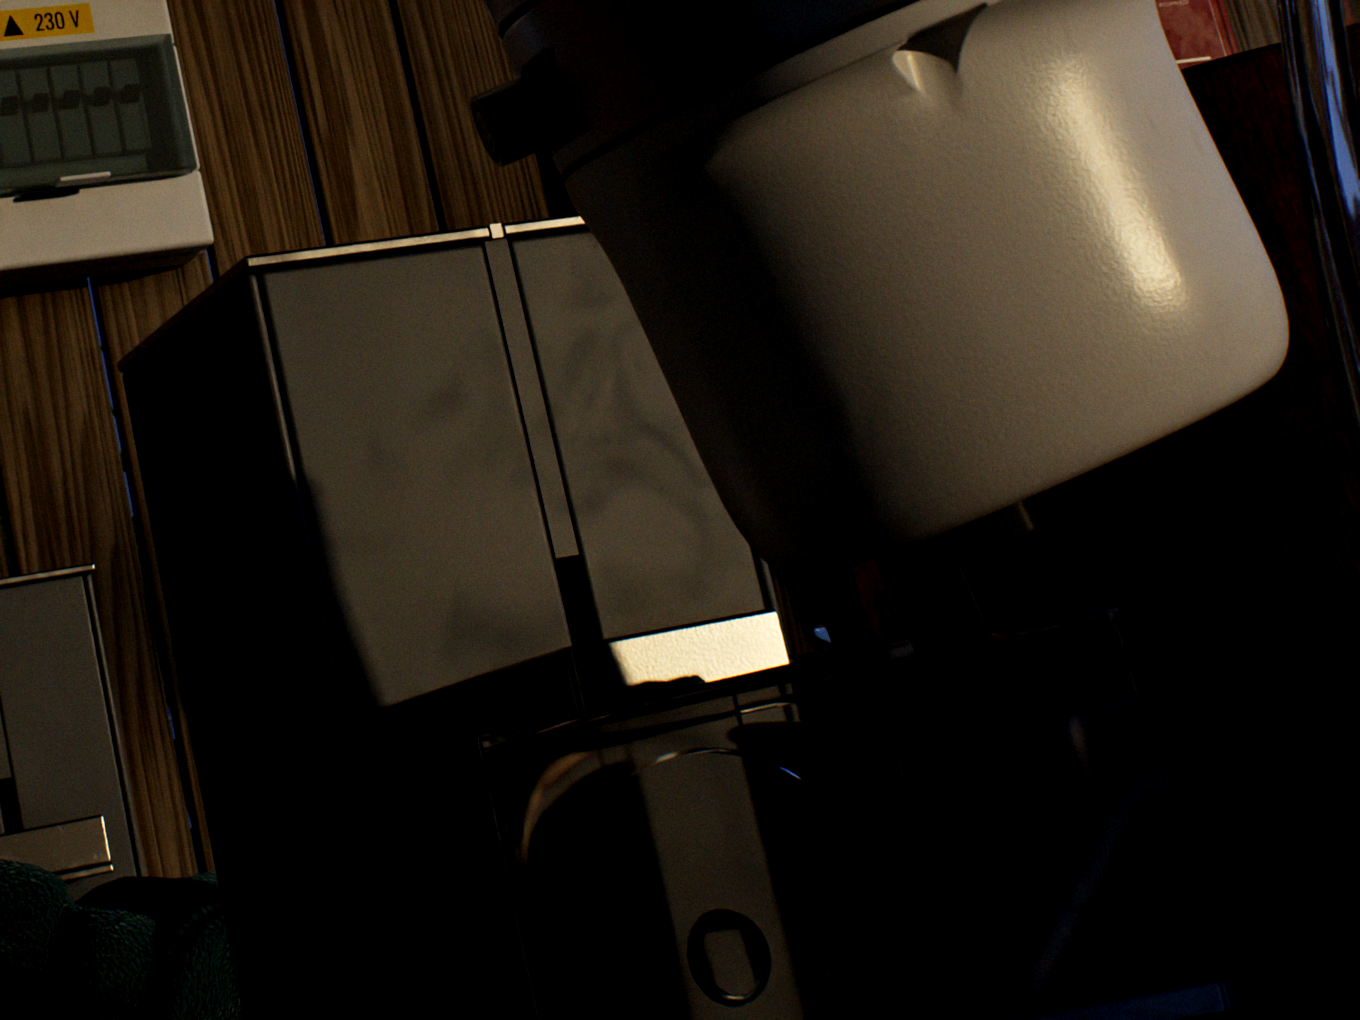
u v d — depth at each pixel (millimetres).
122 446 2738
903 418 333
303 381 769
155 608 2690
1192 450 346
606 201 350
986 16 333
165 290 2791
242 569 797
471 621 762
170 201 2730
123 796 1375
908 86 335
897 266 334
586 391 794
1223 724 519
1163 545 532
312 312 776
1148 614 528
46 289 2754
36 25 2745
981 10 328
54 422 2714
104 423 2729
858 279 335
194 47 2885
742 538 794
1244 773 517
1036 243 334
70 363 2737
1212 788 520
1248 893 519
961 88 336
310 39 2928
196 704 845
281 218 2854
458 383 782
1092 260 334
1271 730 515
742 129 333
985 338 332
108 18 2771
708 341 344
